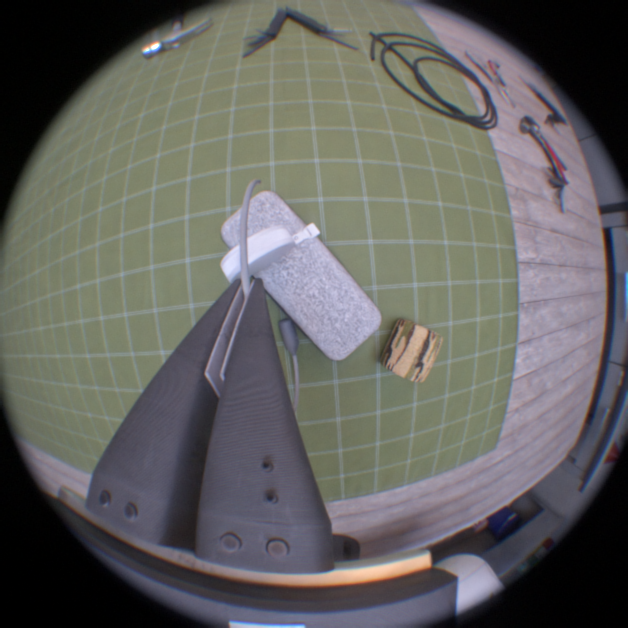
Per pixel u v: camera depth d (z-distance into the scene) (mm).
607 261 584
